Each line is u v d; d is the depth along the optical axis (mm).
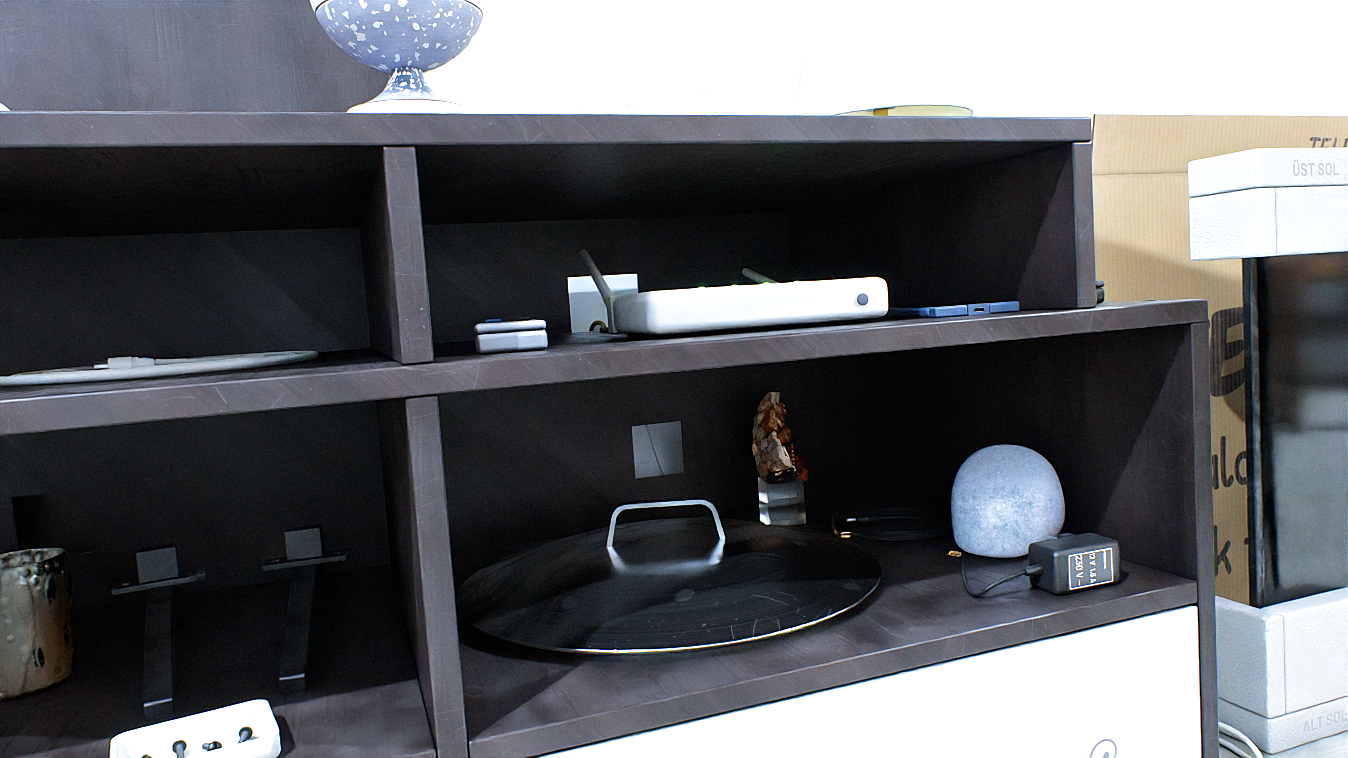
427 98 564
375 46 560
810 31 1005
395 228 521
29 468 854
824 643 665
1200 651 749
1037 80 1326
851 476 1154
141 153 493
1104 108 1369
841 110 957
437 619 539
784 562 763
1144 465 784
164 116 478
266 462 923
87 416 473
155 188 612
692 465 1080
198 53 938
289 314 924
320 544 751
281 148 506
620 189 781
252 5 953
